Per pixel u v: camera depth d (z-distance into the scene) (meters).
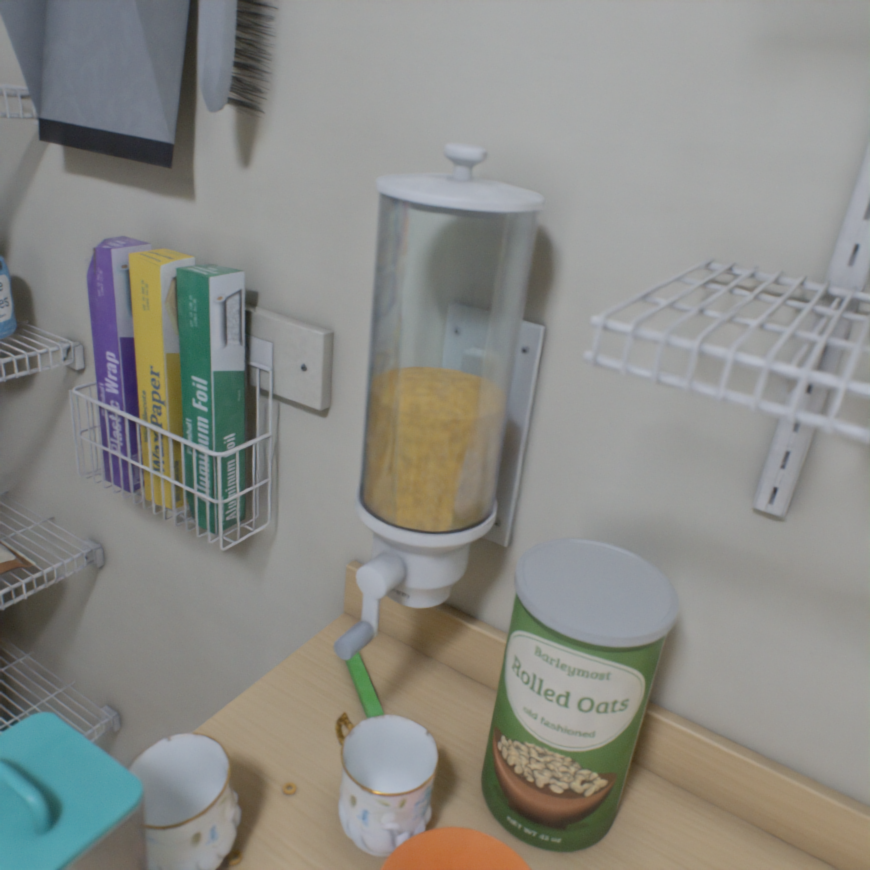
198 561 1.084
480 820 0.682
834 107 0.513
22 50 0.849
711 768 0.711
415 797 0.602
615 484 0.690
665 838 0.685
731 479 0.631
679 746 0.722
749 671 0.676
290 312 0.839
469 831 0.616
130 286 0.868
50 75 0.868
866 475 0.574
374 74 0.692
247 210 0.826
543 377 0.696
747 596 0.655
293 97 0.748
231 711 0.767
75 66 0.845
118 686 1.336
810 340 0.406
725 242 0.577
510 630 0.635
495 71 0.631
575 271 0.648
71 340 1.082
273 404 0.899
